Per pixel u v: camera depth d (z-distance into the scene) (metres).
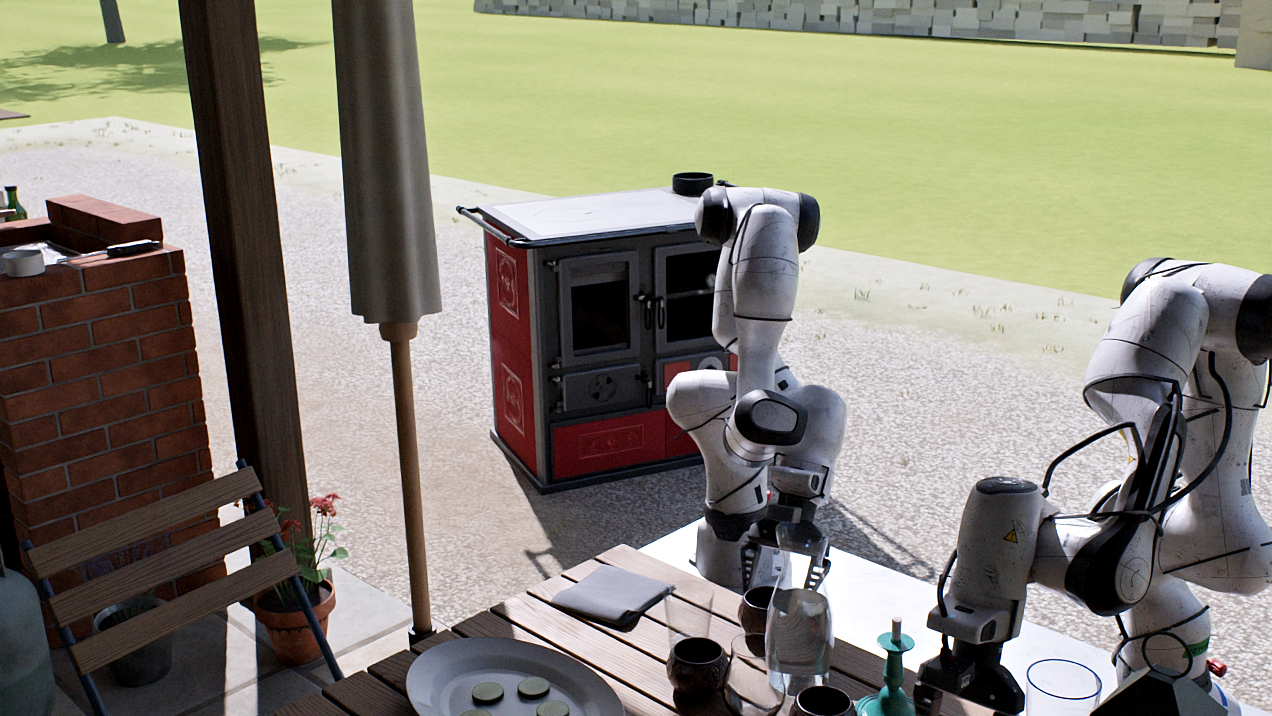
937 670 1.400
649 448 4.179
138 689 3.042
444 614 3.360
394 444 4.509
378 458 4.389
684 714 1.689
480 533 3.815
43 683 2.762
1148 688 1.361
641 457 4.177
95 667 1.960
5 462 3.098
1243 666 3.052
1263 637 3.176
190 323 3.295
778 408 1.924
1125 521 1.395
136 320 3.182
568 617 1.932
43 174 10.138
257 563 2.202
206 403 4.952
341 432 4.628
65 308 3.046
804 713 1.585
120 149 11.340
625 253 3.934
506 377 4.303
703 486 4.114
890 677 1.633
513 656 1.793
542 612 1.948
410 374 2.416
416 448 2.467
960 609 1.413
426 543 3.757
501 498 4.054
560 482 4.090
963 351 5.400
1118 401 1.470
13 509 3.145
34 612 2.727
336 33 2.198
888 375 5.123
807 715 1.582
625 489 4.101
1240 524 1.605
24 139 12.057
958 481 4.115
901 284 6.454
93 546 2.023
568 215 4.105
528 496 4.064
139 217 3.279
